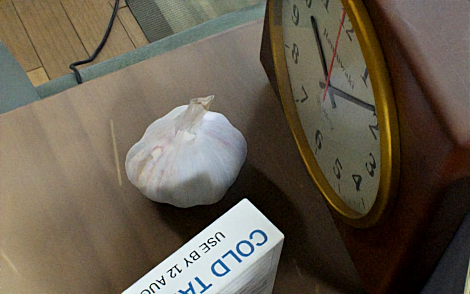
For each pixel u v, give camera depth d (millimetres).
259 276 402
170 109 503
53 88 1253
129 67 518
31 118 495
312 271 454
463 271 304
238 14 1344
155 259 453
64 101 502
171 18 1474
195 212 469
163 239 459
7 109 811
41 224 460
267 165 487
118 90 508
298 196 477
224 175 443
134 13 1476
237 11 1355
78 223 461
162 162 437
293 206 474
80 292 441
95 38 1447
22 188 471
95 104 502
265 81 518
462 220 338
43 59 1418
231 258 380
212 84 514
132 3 1488
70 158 482
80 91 507
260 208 472
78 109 500
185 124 435
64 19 1465
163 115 501
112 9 1482
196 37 1304
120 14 1477
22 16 1465
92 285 443
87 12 1476
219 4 1496
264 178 482
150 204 470
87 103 502
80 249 454
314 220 470
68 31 1452
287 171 486
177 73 517
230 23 1325
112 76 514
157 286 371
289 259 457
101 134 492
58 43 1438
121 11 1481
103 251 454
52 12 1472
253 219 391
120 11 1481
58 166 479
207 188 440
